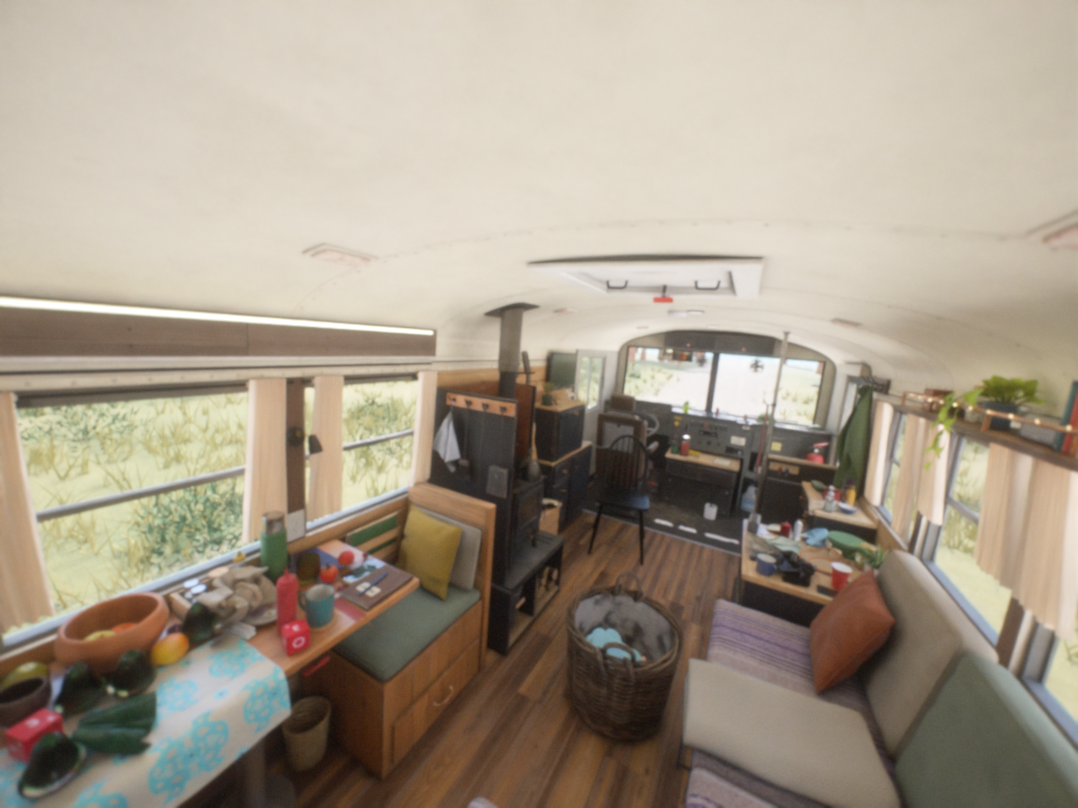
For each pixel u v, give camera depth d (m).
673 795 1.494
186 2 0.329
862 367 2.921
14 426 0.881
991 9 0.251
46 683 0.877
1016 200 0.472
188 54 0.392
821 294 1.313
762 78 0.352
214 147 0.575
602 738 1.686
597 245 1.052
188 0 0.327
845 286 1.128
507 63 0.376
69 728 0.865
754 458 4.405
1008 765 0.830
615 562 3.092
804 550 2.261
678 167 0.553
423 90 0.431
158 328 1.102
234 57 0.394
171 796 0.841
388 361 1.867
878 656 1.435
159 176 0.654
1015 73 0.296
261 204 0.781
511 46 0.353
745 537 2.368
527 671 2.009
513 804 1.425
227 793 1.382
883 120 0.381
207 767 0.895
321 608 1.206
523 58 0.367
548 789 1.482
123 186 0.676
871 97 0.353
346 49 0.375
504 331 2.179
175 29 0.360
